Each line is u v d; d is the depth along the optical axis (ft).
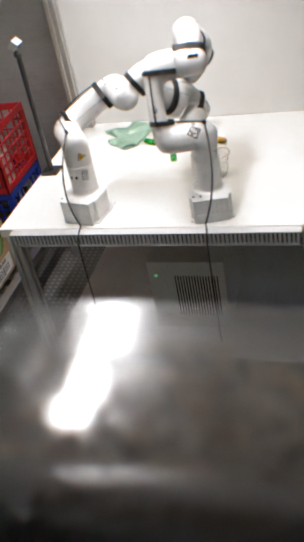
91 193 6.601
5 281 9.092
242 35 7.649
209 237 6.191
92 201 6.511
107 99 6.443
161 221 6.453
